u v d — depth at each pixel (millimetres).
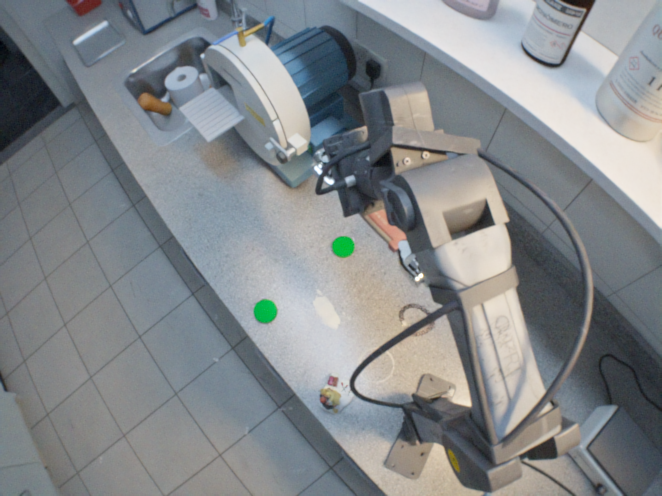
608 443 576
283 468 1444
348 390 722
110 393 1564
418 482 654
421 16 436
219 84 858
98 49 1213
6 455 1180
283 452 1472
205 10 1189
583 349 744
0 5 1608
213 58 712
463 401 715
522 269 825
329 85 804
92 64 1173
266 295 814
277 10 1022
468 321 264
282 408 1547
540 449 293
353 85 968
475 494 638
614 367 723
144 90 1225
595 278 720
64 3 1785
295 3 932
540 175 687
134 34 1234
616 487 556
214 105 820
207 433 1502
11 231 1933
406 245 510
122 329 1690
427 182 282
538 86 384
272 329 784
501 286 273
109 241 1885
